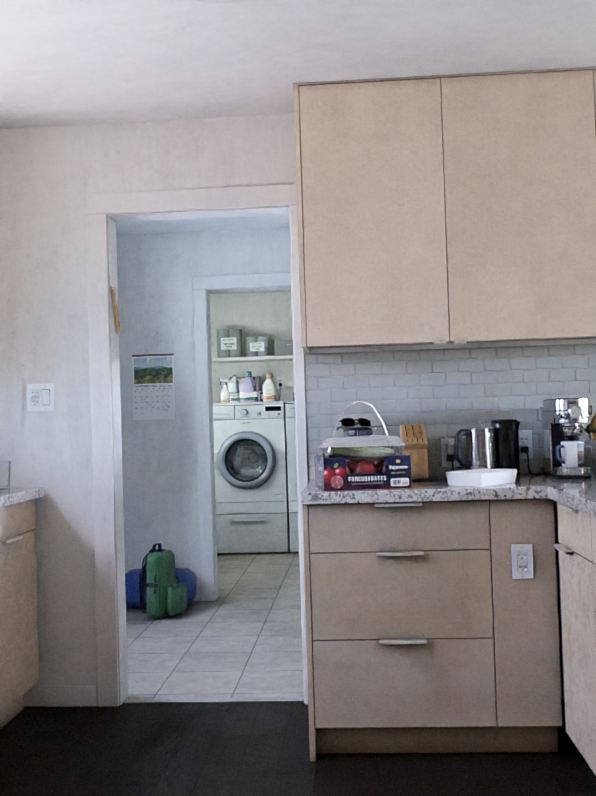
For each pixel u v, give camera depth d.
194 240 5.767
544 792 2.653
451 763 2.897
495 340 3.483
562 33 2.941
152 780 2.834
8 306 3.681
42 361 3.666
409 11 2.749
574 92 3.225
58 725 3.389
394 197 3.258
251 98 3.442
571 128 3.223
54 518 3.648
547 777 2.762
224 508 7.705
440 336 3.236
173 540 5.730
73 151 3.679
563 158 3.222
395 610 2.945
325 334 3.263
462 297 3.234
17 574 3.408
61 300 3.667
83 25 2.775
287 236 5.728
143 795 2.720
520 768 2.839
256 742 3.143
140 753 3.072
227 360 8.226
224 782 2.800
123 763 2.985
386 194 3.260
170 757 3.026
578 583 2.623
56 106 3.463
